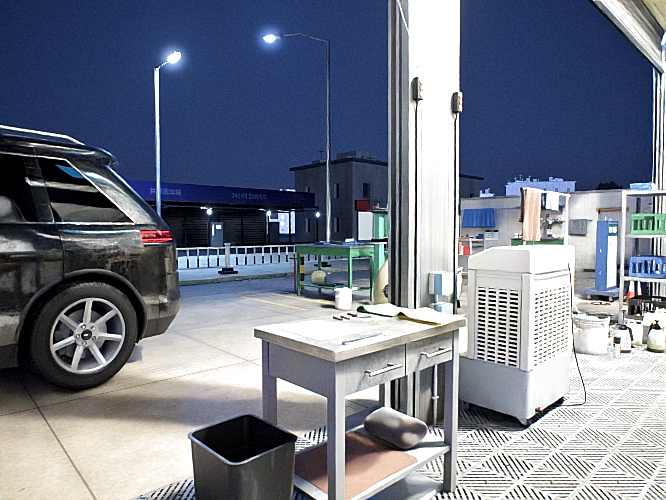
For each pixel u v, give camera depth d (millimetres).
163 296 3513
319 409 2700
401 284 2330
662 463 2016
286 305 6494
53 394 2923
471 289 2566
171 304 3581
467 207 12096
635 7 5254
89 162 3228
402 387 2350
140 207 3434
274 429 1498
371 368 1465
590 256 9882
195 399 2858
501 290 2436
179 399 2857
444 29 2433
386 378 1519
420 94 2248
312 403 2795
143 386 3094
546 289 2462
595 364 3557
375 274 6320
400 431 1800
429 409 2467
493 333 2479
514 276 2387
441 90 2433
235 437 1567
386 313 1876
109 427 2435
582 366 3509
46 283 2785
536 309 2383
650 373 3310
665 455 2088
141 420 2532
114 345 3203
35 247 2721
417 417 2394
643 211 9097
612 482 1873
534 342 2383
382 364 1502
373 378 1474
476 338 2557
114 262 3137
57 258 2816
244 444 1592
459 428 2432
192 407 2727
